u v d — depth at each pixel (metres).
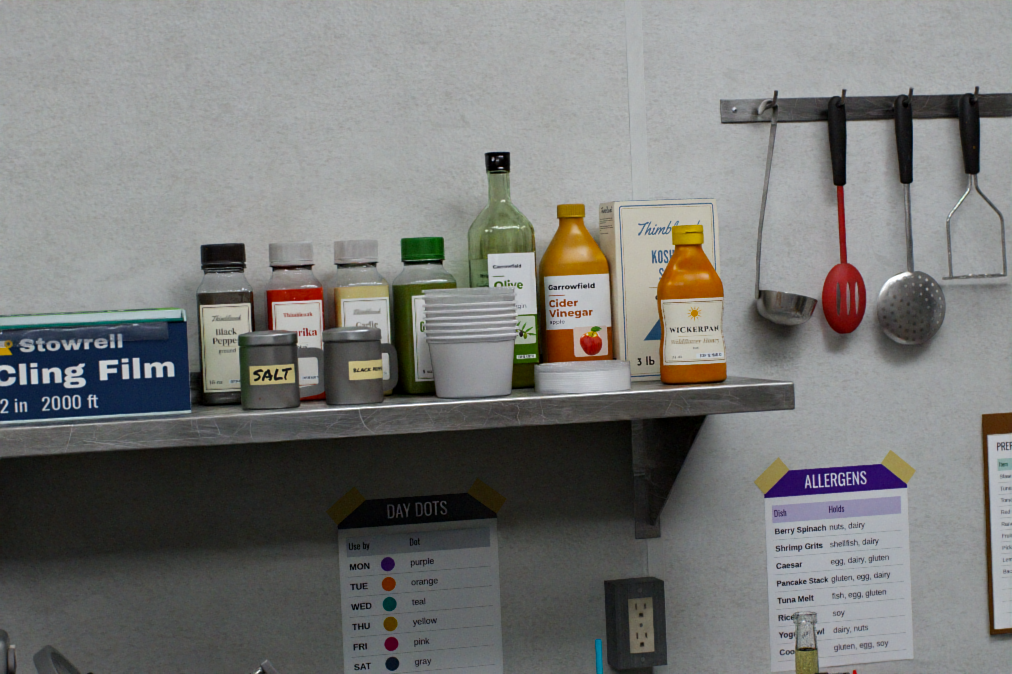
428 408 2.487
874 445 2.962
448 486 2.804
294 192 2.744
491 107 2.810
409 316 2.671
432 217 2.792
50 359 2.440
